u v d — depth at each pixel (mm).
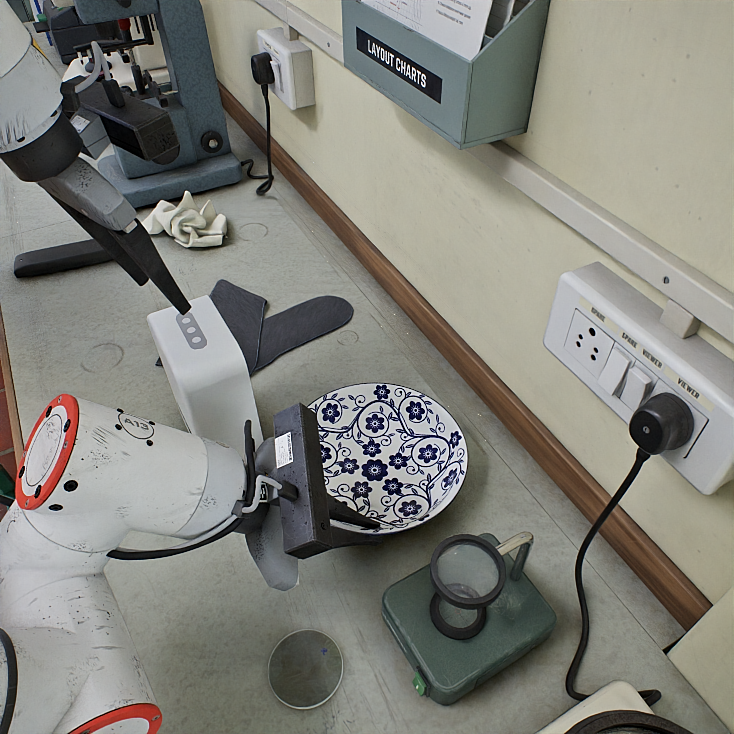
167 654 578
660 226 467
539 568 635
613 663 569
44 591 399
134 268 573
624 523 616
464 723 535
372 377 829
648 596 613
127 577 632
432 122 563
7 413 1837
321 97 952
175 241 1060
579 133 507
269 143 1057
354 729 532
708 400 429
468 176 672
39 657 348
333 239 1061
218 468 456
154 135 425
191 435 464
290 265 1009
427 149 728
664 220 462
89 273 998
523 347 693
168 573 634
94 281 983
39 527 402
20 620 386
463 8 507
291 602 612
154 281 504
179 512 433
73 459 378
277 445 505
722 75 384
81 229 1089
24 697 330
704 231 435
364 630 592
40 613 388
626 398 498
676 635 586
